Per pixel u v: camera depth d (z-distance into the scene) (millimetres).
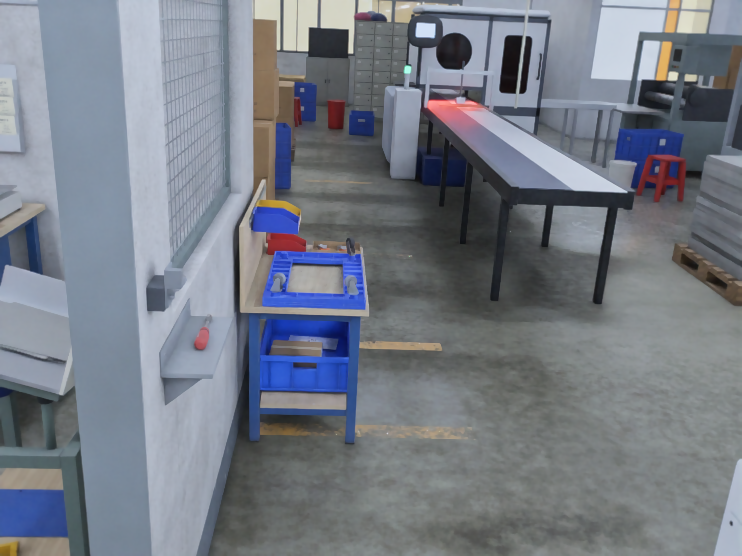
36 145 3139
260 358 3010
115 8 1195
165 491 1700
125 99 1270
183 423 1886
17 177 3182
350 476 2833
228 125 2816
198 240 2255
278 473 2829
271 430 3121
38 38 2995
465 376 3698
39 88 3061
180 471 1869
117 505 1516
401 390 3522
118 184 1292
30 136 3125
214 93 2564
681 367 3929
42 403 1812
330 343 3489
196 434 2083
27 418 3123
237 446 2993
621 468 2981
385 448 3032
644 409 3464
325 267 3289
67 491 1875
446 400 3449
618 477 2919
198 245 2238
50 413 1834
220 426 2556
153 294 1456
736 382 3790
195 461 2082
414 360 3846
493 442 3118
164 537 1708
